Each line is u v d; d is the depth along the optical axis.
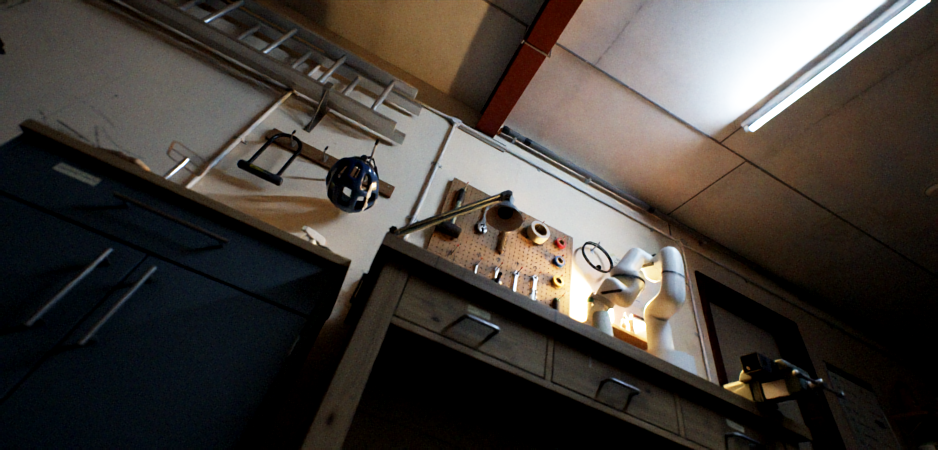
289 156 1.649
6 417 0.612
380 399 1.264
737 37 1.827
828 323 2.817
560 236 2.069
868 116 1.951
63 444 0.622
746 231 2.672
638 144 2.367
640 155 2.420
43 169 0.832
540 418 1.188
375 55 2.324
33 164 0.829
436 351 0.979
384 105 2.100
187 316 0.792
